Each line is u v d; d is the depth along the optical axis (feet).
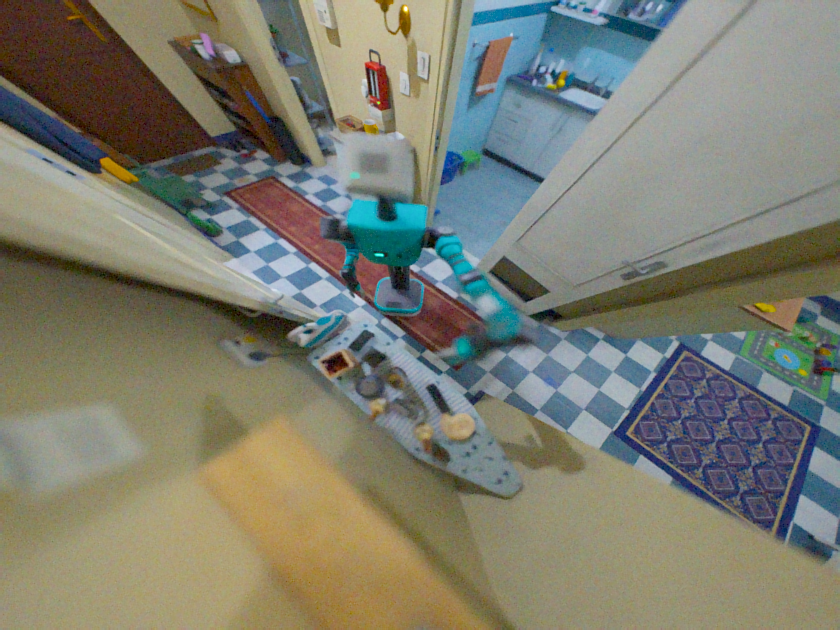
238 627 0.654
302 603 0.785
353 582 0.817
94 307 1.316
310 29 3.748
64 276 1.364
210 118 7.597
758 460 4.923
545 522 1.760
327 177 7.979
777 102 1.536
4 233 0.736
